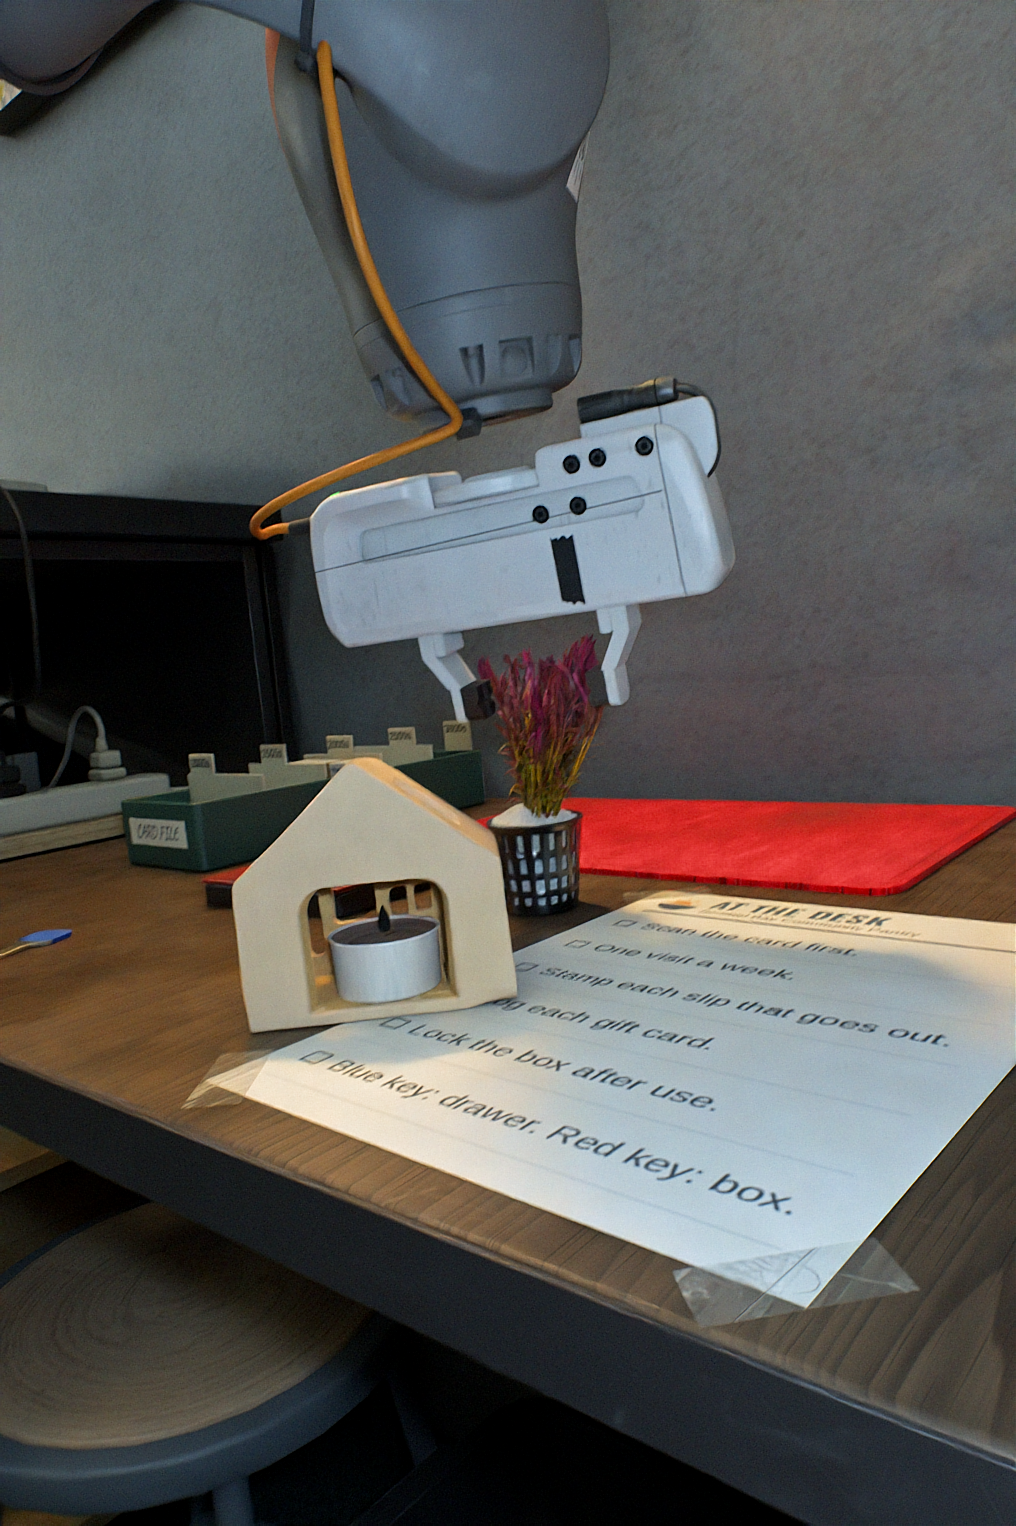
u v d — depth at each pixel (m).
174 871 0.752
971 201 0.677
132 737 1.319
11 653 1.498
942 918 0.452
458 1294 0.240
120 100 1.250
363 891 0.572
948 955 0.402
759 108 0.757
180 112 1.181
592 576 0.457
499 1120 0.296
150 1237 0.805
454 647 0.514
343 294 0.445
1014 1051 0.309
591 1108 0.298
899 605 0.743
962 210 0.681
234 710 1.171
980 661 0.713
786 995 0.375
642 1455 0.645
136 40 1.214
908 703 0.748
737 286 0.787
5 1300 0.738
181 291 1.226
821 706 0.790
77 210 1.342
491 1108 0.305
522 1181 0.261
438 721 1.053
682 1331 0.200
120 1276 0.755
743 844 0.636
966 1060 0.306
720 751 0.851
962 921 0.445
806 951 0.424
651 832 0.706
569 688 0.508
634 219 0.834
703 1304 0.206
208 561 1.096
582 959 0.443
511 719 0.521
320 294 1.077
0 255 1.483
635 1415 0.210
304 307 1.095
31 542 0.946
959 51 0.669
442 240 0.407
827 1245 0.221
